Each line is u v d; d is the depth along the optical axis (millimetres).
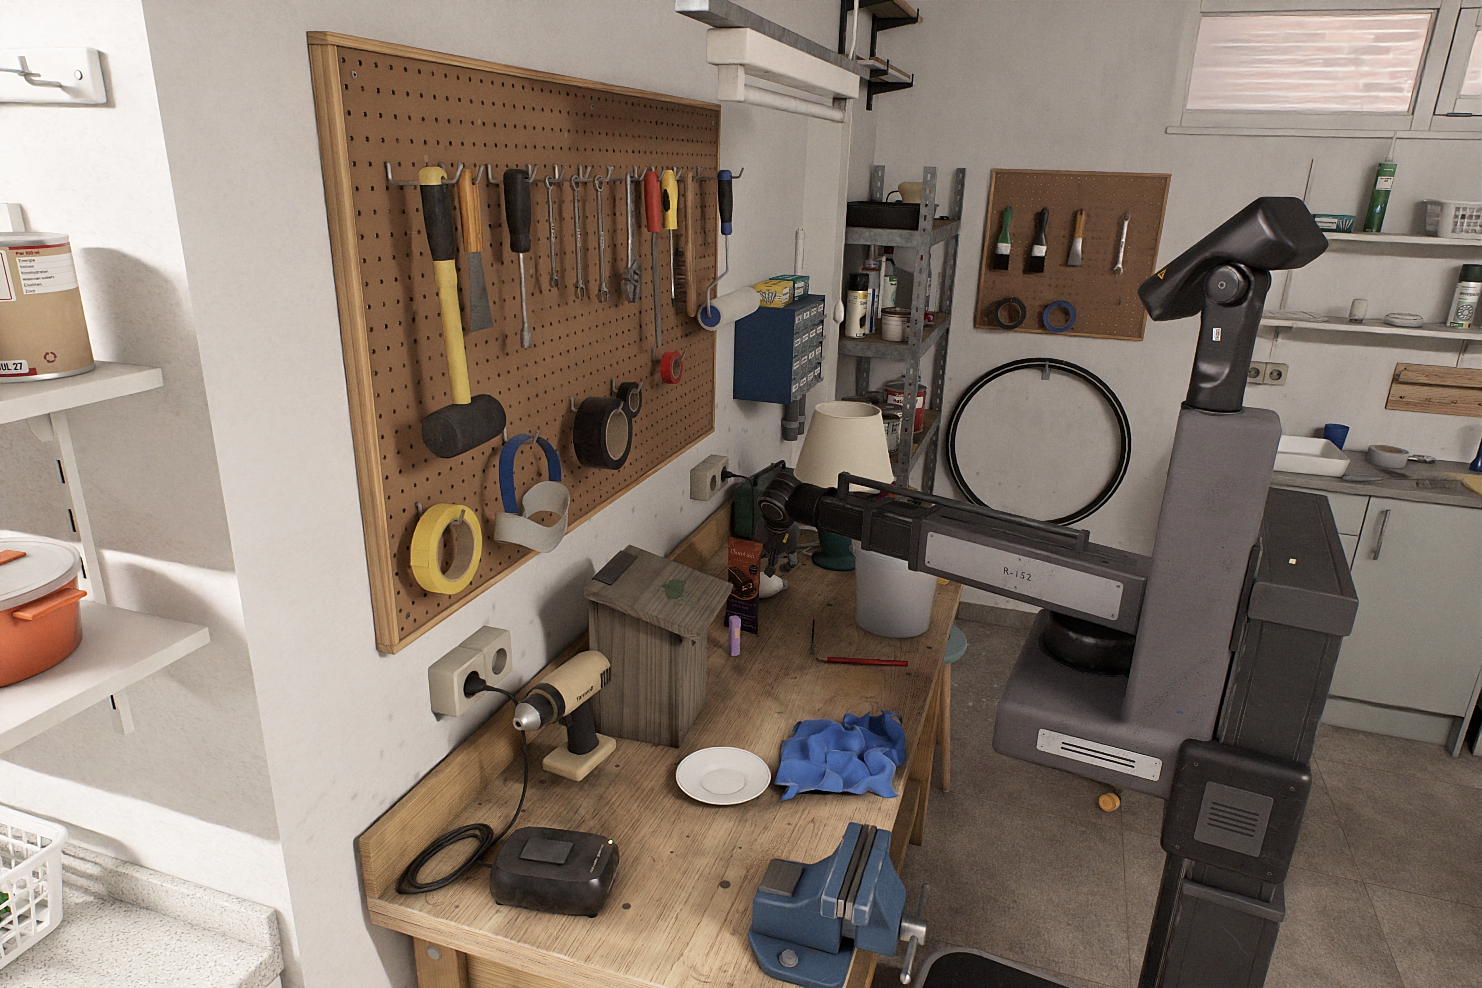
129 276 888
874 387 3865
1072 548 1436
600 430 1474
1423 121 3168
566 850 1233
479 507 1330
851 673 1792
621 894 1238
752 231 2359
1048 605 1445
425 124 1113
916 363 2955
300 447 1026
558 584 1635
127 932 1142
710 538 2278
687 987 1102
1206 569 1160
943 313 3617
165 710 1072
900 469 3079
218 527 954
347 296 1040
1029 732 1316
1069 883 2568
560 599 1650
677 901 1229
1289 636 1146
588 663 1372
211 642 1011
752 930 1164
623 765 1501
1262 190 3222
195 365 896
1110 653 1393
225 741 1055
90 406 958
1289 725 1177
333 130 981
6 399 767
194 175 859
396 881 1248
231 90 884
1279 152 3173
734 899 1235
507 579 1472
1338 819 2860
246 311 934
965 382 3742
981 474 3836
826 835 1358
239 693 1022
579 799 1418
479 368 1284
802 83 1475
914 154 3538
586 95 1455
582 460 1510
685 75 1850
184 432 928
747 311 2013
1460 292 3046
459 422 1091
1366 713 3295
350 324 1051
